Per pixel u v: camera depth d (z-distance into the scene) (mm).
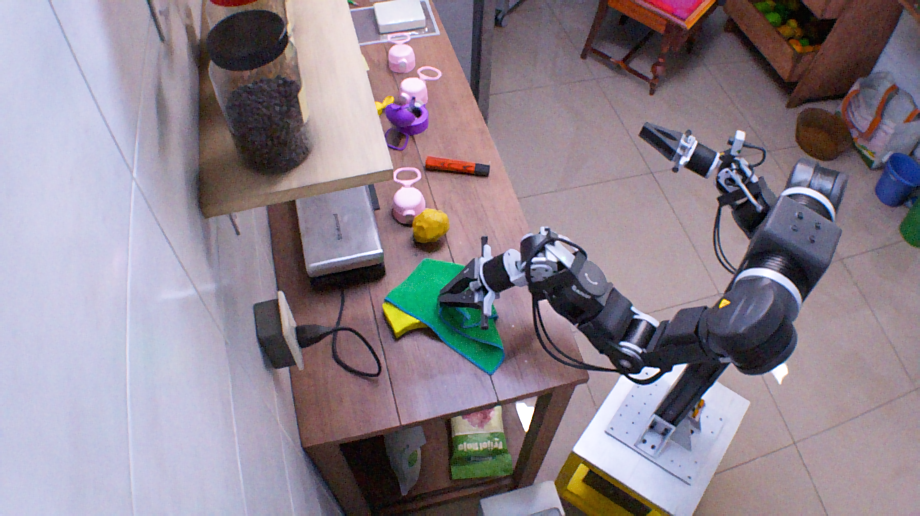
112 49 428
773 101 2888
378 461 1650
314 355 1106
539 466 1515
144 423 362
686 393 1284
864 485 1845
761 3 2882
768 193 1153
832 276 2318
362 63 783
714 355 874
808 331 2178
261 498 628
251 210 1047
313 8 853
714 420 1484
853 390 2043
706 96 2880
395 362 1103
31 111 280
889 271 2338
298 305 1162
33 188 272
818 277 841
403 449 1333
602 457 1443
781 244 851
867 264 2355
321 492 1117
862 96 2788
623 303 999
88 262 329
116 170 405
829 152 2598
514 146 2650
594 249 2363
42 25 301
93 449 281
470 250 1240
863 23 2489
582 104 2810
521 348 1124
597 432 1477
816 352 2130
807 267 843
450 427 1709
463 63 2253
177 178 578
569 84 2886
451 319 1126
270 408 822
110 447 302
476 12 2084
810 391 2044
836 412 1997
